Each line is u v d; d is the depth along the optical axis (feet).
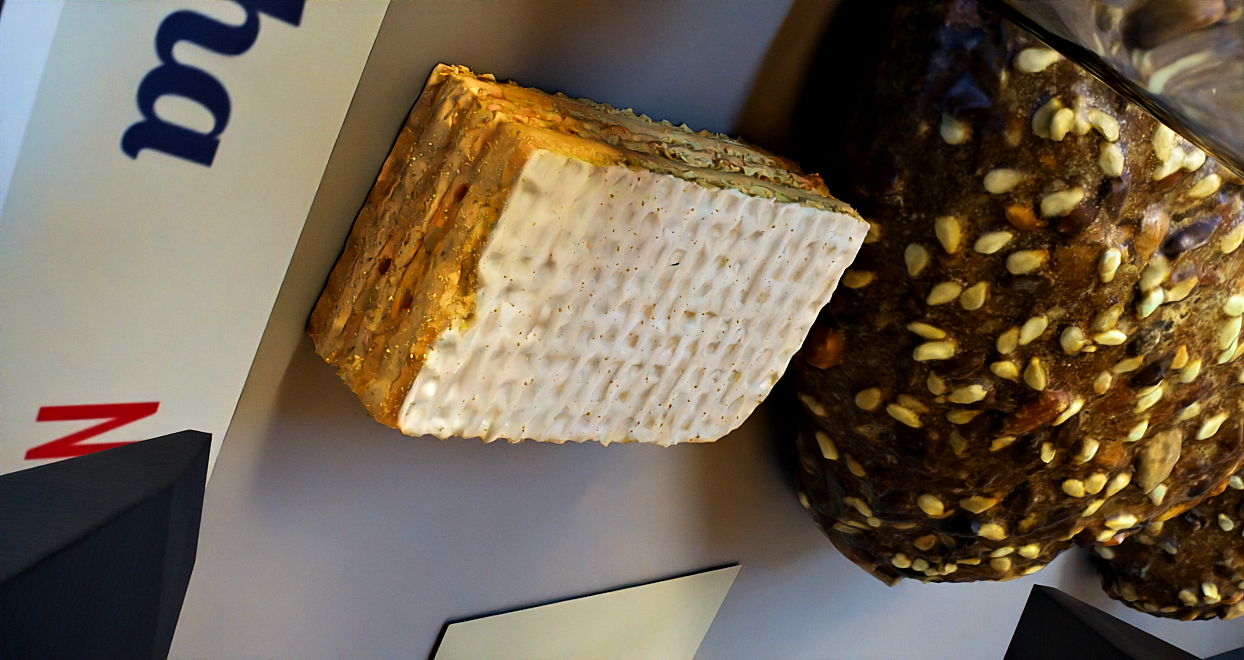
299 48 0.424
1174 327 0.577
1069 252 0.550
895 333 0.591
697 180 0.495
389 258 0.474
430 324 0.461
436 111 0.465
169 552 0.318
